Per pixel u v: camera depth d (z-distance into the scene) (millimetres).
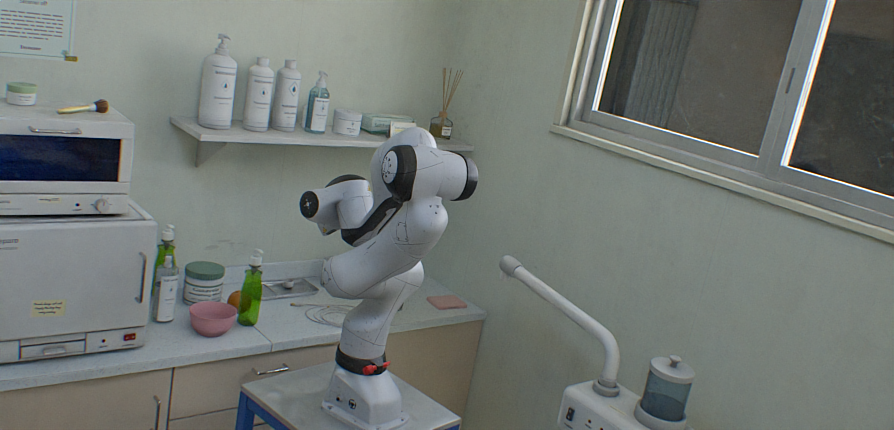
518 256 2733
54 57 2143
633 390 2388
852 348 1910
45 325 1938
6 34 2053
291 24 2539
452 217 2989
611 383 2093
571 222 2551
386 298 1931
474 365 2916
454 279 2989
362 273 1843
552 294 2236
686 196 2236
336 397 1950
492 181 2821
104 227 1957
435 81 2963
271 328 2401
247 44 2469
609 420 2001
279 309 2543
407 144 1792
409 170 1680
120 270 2014
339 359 1959
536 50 2649
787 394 2034
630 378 2395
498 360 2820
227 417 2307
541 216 2648
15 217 1880
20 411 1925
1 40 2049
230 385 2280
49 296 1924
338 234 2899
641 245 2352
